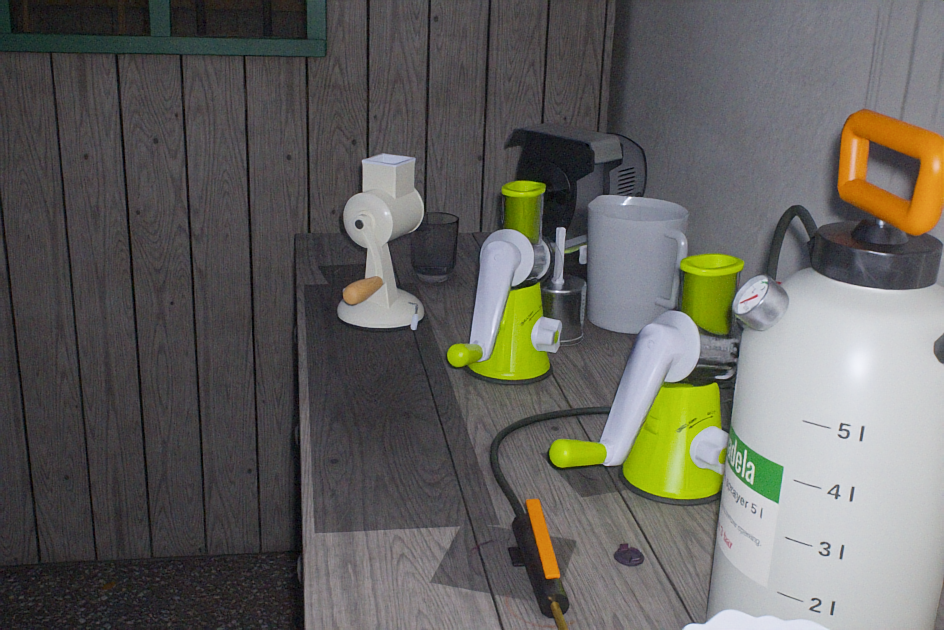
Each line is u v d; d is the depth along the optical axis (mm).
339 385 1403
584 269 1866
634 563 1034
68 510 2474
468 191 2363
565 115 2342
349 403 1353
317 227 2341
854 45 1387
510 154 2351
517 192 1385
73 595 2428
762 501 815
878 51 1331
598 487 1175
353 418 1313
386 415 1324
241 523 2547
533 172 1743
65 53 2147
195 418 2446
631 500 1150
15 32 2121
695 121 1938
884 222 789
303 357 1487
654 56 2150
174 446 2461
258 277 2357
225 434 2466
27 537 2477
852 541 785
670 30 2057
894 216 757
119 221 2272
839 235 796
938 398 750
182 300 2351
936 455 768
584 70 2315
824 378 759
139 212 2275
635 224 1548
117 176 2241
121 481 2466
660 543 1073
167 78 2194
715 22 1839
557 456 1073
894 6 1294
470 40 2256
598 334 1610
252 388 2439
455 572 1013
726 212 1808
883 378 748
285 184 2299
